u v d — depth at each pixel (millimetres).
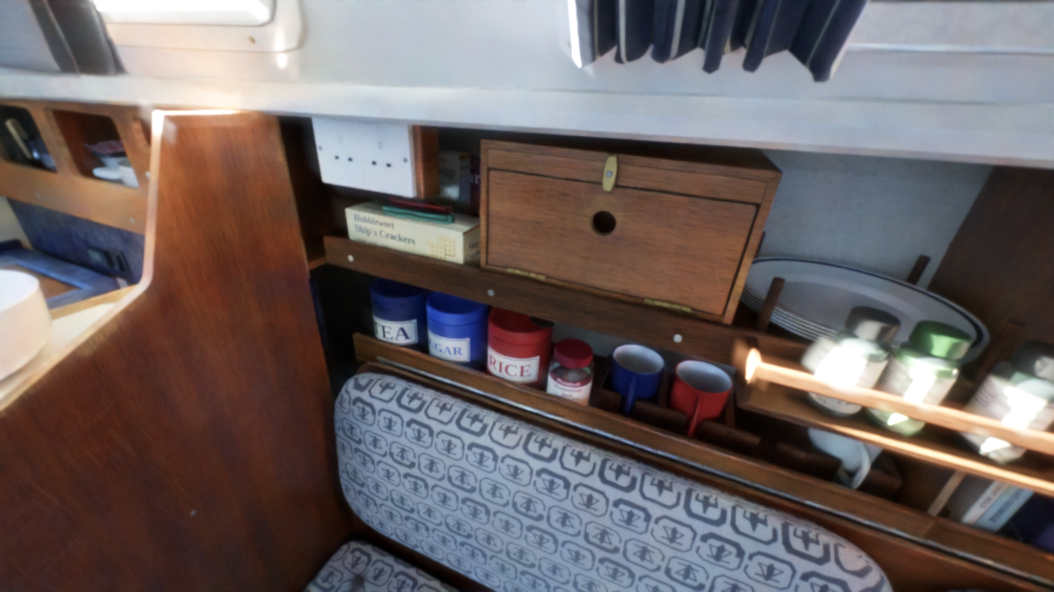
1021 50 204
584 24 234
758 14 217
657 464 561
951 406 371
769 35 206
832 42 193
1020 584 438
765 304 442
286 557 710
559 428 605
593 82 337
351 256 590
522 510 586
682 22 222
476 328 673
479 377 649
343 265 605
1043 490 321
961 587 461
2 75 670
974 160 270
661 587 529
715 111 307
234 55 457
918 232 552
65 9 257
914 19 231
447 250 551
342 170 526
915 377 334
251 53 446
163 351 457
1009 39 224
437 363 674
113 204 755
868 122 275
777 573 469
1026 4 211
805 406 388
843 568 448
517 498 584
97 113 660
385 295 687
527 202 465
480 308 666
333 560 791
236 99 489
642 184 409
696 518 494
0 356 449
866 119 275
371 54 391
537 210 464
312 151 689
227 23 411
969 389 360
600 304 467
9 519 372
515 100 363
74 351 387
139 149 656
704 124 313
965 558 464
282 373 613
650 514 511
